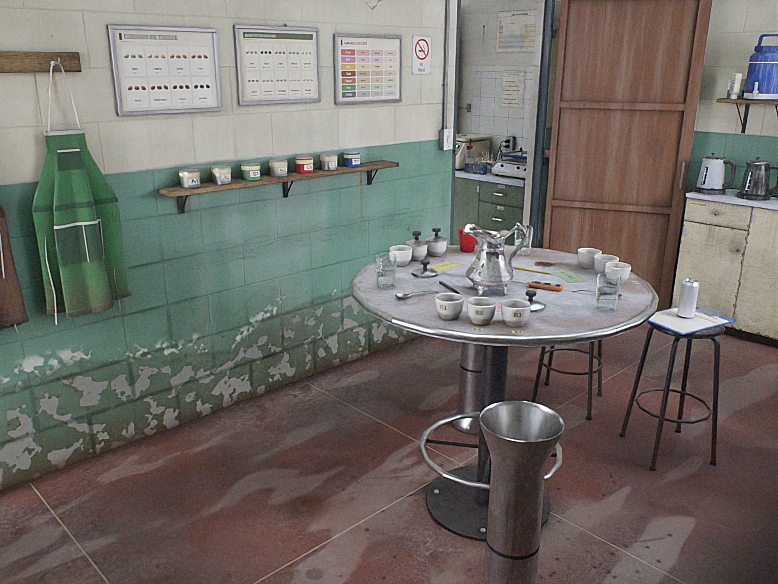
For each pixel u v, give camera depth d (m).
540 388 3.613
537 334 1.931
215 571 2.310
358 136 3.577
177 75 2.821
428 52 3.776
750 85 4.016
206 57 2.889
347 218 3.658
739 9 4.179
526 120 5.456
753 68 3.984
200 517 2.583
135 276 2.914
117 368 2.956
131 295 2.921
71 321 2.771
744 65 4.228
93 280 2.701
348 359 3.915
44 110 2.518
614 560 2.366
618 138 4.528
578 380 3.705
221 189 2.951
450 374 3.771
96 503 2.663
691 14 4.166
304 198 3.431
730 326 4.256
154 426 3.148
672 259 4.606
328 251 3.621
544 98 4.624
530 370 3.824
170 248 2.994
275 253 3.388
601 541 2.460
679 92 4.316
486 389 2.489
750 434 3.172
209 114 2.971
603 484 2.792
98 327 2.855
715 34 4.308
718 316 2.863
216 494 2.720
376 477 2.835
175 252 3.015
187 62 2.837
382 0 3.474
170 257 3.004
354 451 3.023
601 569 2.324
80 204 2.602
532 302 2.120
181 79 2.836
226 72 2.980
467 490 2.730
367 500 2.686
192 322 3.157
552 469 2.448
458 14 3.872
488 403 2.500
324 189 3.505
